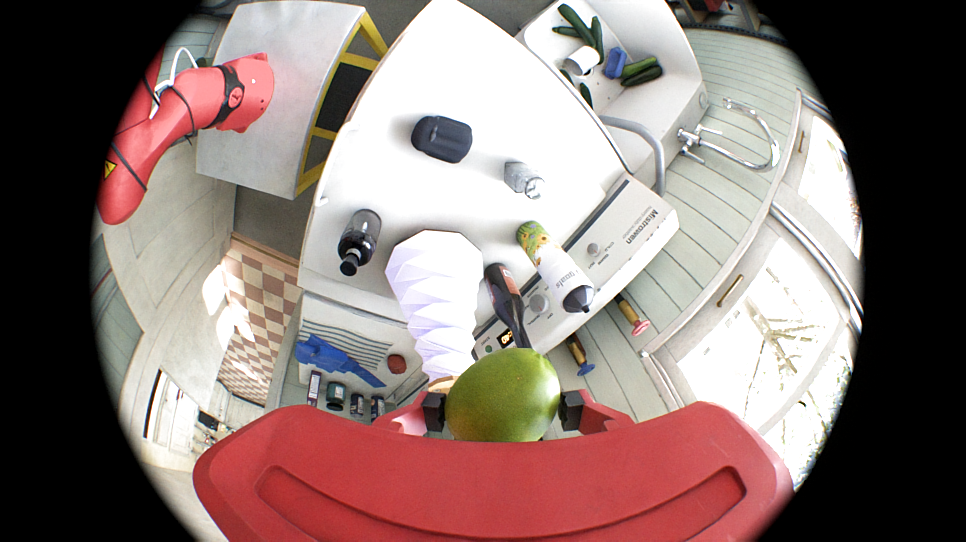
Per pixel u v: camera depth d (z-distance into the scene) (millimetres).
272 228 1099
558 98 305
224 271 1115
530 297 552
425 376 849
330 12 145
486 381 93
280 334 1746
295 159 328
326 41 190
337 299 495
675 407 315
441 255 356
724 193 327
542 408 86
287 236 1176
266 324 1612
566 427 90
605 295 470
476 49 232
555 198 420
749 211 256
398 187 343
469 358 278
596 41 387
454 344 285
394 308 557
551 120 334
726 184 320
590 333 598
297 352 602
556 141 341
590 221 485
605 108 620
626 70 461
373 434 62
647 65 400
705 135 371
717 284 325
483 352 658
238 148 247
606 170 420
